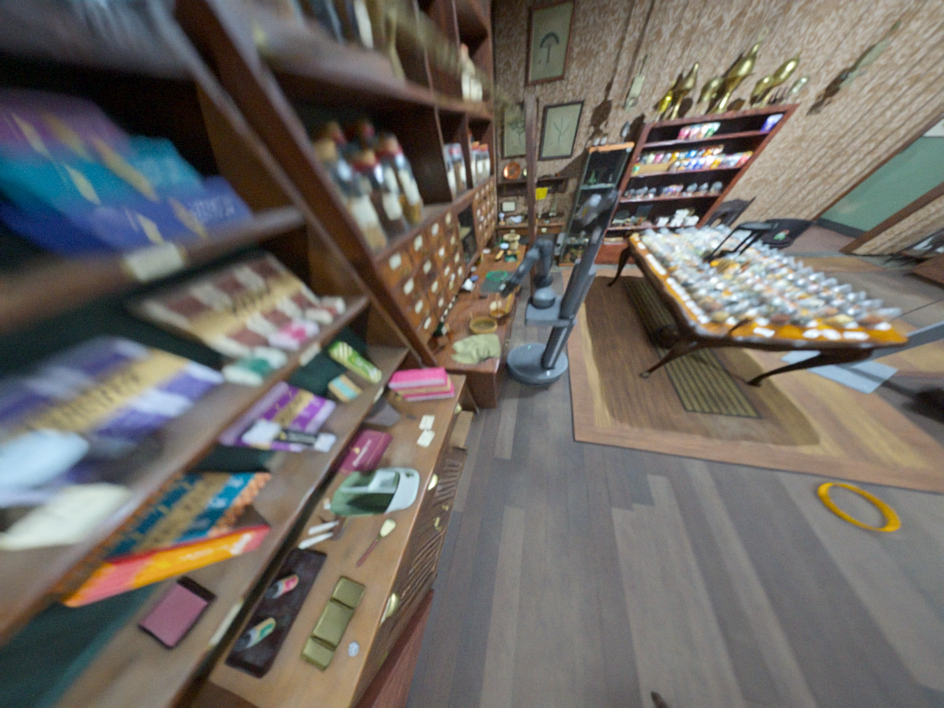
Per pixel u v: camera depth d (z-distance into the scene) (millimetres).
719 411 1582
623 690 839
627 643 914
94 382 287
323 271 541
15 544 218
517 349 1952
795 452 1353
